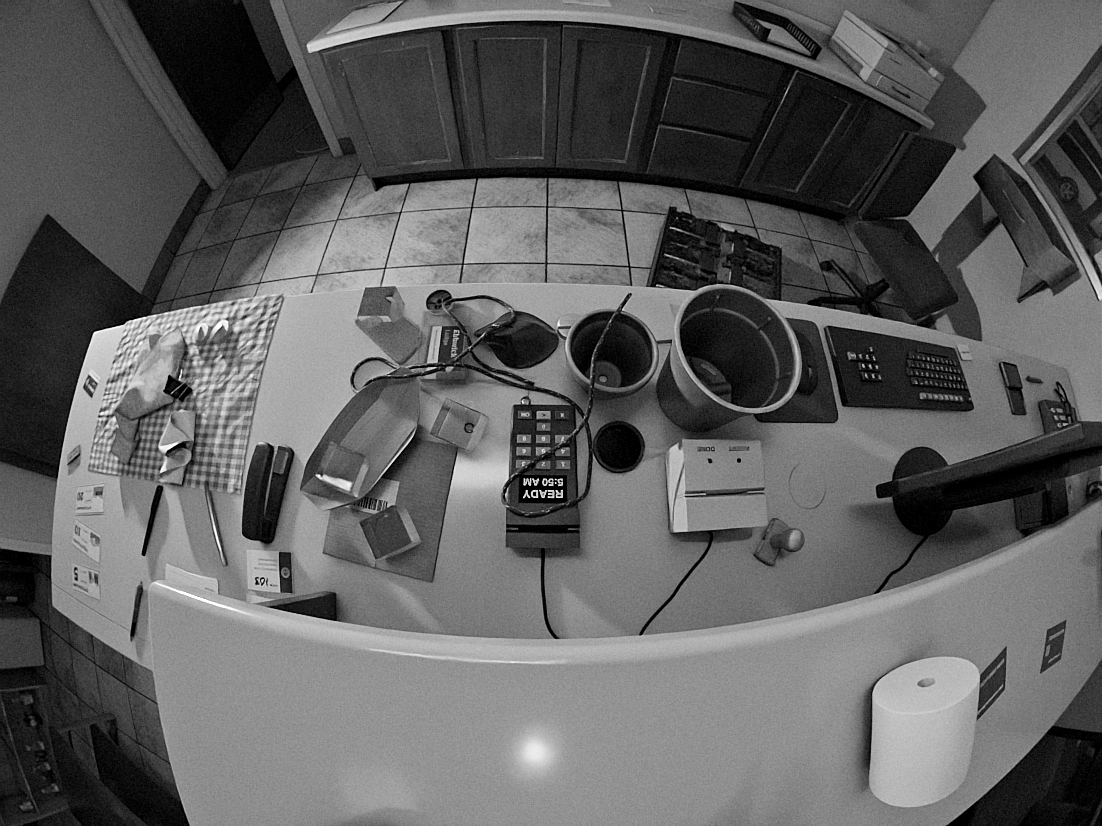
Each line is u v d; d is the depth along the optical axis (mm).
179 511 481
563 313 601
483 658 189
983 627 186
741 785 163
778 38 890
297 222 1601
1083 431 137
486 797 161
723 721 178
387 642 190
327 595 443
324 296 602
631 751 173
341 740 166
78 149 653
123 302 1194
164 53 813
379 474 515
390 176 1620
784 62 935
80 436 500
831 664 187
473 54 1009
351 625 207
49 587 933
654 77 1095
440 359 564
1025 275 755
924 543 508
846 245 1691
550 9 846
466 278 1502
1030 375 645
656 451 544
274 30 1655
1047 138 495
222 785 139
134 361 556
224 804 133
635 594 487
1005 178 668
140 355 545
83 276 903
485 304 602
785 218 1706
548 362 577
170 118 1124
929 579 216
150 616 173
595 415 556
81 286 904
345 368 564
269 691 170
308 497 459
